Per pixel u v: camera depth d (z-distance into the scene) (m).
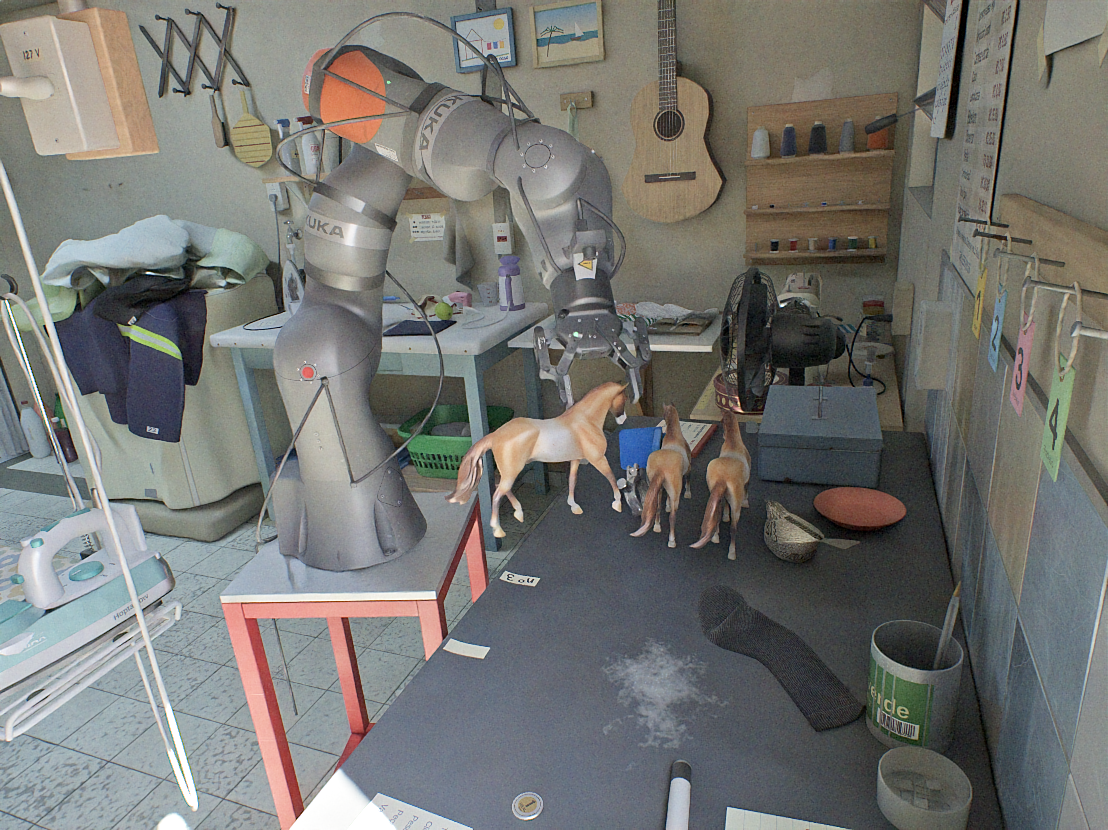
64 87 0.711
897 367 2.191
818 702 0.716
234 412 3.136
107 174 3.640
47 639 0.875
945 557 0.942
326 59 0.999
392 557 1.299
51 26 0.692
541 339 0.866
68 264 2.773
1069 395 0.372
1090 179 0.479
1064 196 0.536
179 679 2.217
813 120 2.409
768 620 0.835
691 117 2.468
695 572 0.954
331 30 2.941
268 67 3.104
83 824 1.741
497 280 3.050
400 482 1.341
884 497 1.073
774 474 1.176
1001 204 0.661
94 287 2.884
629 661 0.799
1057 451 0.385
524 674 0.793
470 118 0.958
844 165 2.421
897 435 1.323
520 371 3.158
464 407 3.126
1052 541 0.484
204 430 3.014
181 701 2.123
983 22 0.931
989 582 0.674
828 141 2.414
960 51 1.175
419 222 3.088
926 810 0.565
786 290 1.946
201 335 2.966
